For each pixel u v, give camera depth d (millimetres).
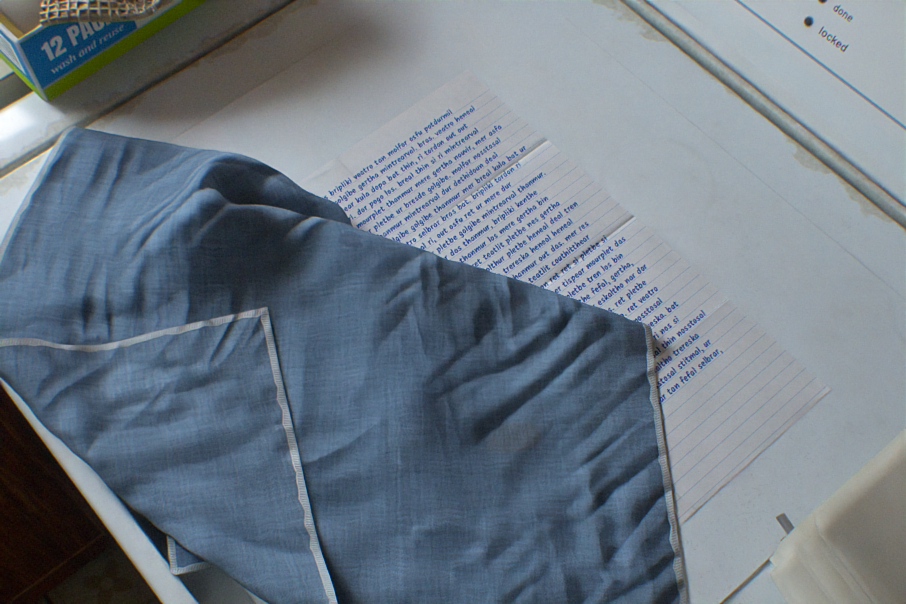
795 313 688
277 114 763
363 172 739
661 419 655
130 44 789
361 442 644
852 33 711
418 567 614
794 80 751
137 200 719
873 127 723
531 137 752
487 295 684
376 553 618
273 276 692
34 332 680
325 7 810
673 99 768
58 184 735
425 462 637
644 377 667
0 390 1051
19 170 744
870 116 722
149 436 649
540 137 752
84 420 643
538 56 785
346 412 654
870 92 716
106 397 660
